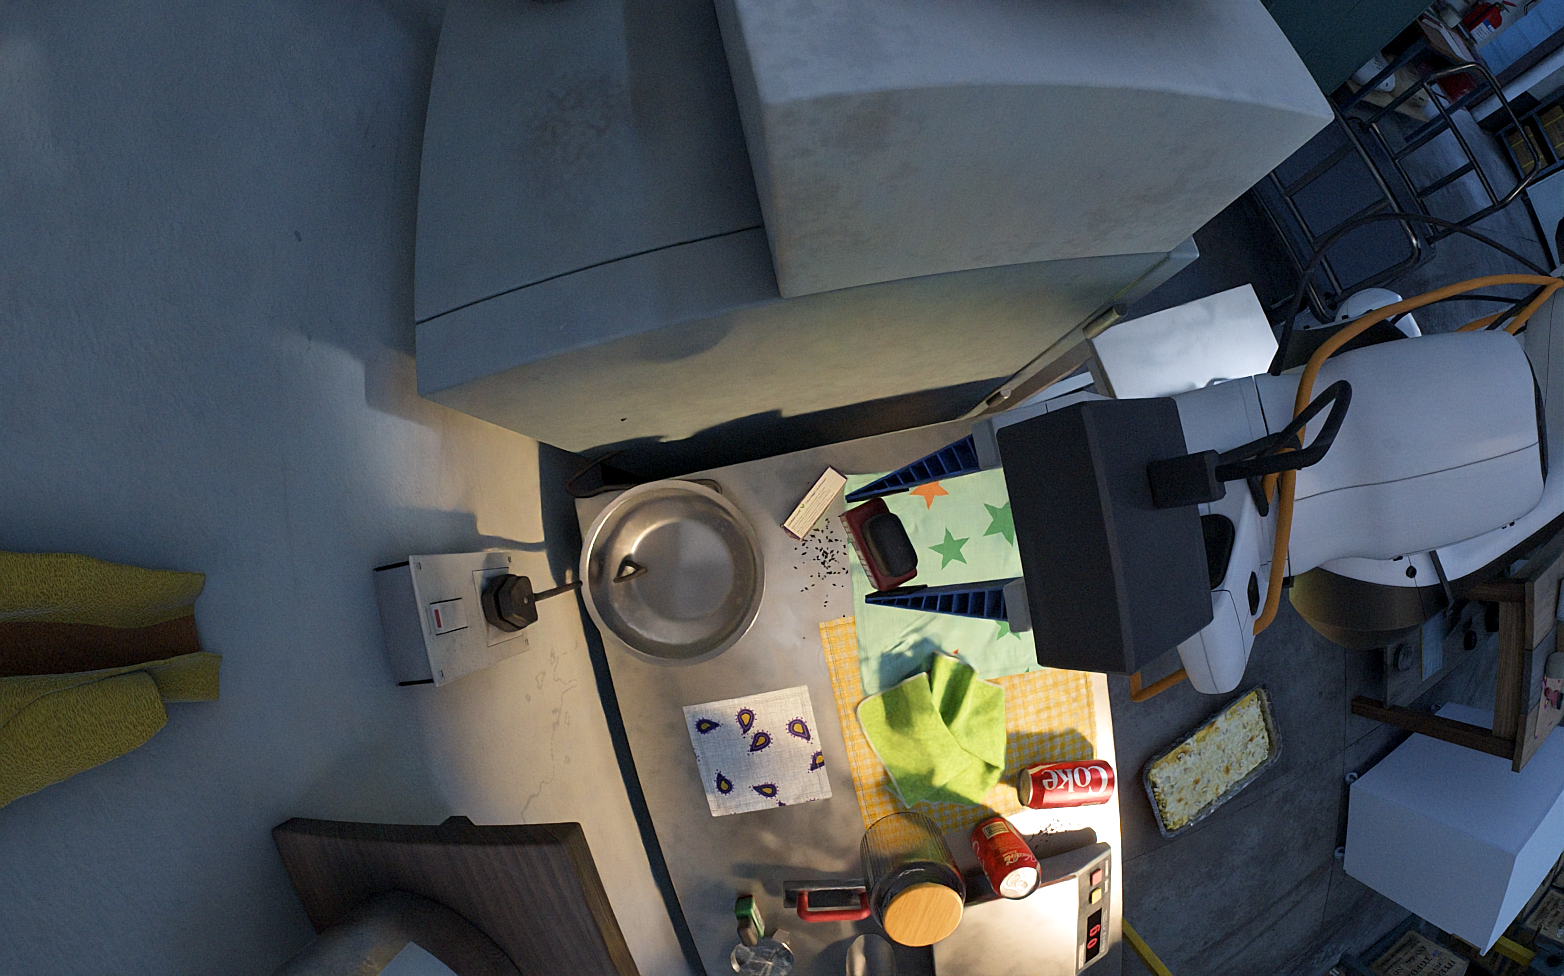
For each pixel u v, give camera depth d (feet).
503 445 1.929
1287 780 4.809
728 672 2.241
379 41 1.137
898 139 0.688
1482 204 5.414
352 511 1.080
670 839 2.192
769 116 0.602
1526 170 5.128
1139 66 0.581
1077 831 2.198
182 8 0.392
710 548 2.263
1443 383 0.400
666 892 2.311
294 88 0.821
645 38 1.242
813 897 2.109
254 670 0.702
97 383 0.427
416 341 1.186
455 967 0.503
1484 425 0.359
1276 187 4.068
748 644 2.248
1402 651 4.191
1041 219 0.983
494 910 0.598
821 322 1.371
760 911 2.172
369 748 0.945
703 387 1.716
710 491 2.064
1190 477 0.388
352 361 1.135
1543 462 0.344
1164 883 4.743
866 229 0.940
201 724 0.550
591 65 1.236
